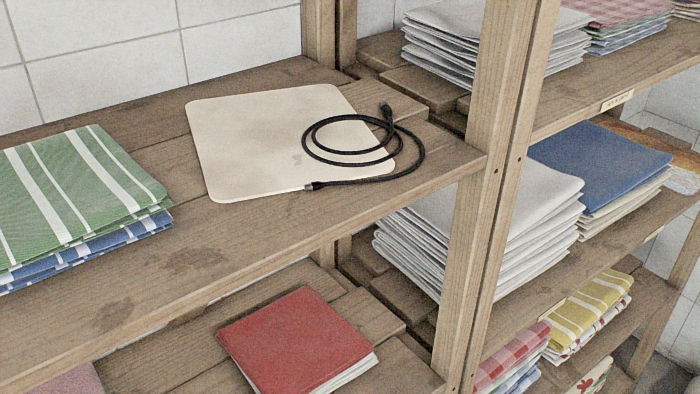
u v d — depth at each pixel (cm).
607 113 175.9
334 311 102.9
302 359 94.3
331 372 92.2
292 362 93.7
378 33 104.7
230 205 60.8
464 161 68.8
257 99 80.3
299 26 93.3
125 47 77.3
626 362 224.0
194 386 94.2
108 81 78.0
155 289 50.6
